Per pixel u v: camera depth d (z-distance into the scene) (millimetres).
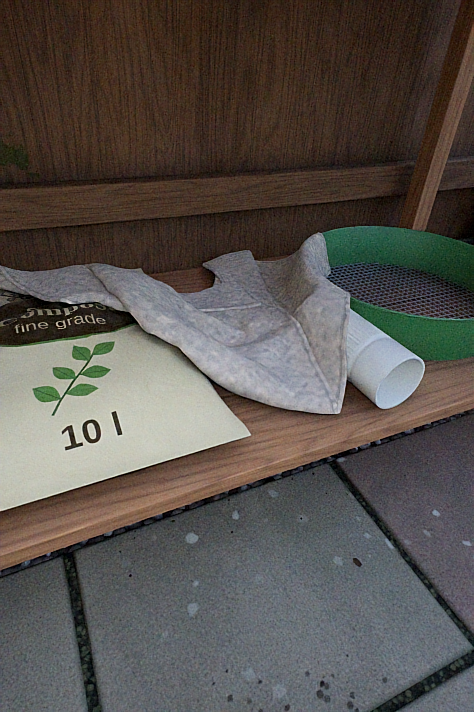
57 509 462
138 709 539
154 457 484
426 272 968
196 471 510
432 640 619
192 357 575
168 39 794
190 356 575
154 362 559
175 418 515
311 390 606
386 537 738
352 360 609
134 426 500
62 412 493
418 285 916
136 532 715
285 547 710
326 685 567
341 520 756
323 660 590
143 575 662
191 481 499
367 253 980
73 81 769
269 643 601
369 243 970
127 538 706
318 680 573
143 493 483
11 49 716
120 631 602
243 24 829
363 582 674
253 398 590
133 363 556
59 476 457
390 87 1018
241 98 894
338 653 598
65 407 496
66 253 914
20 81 740
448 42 1019
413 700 565
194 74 838
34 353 547
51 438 474
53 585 644
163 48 798
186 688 557
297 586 663
